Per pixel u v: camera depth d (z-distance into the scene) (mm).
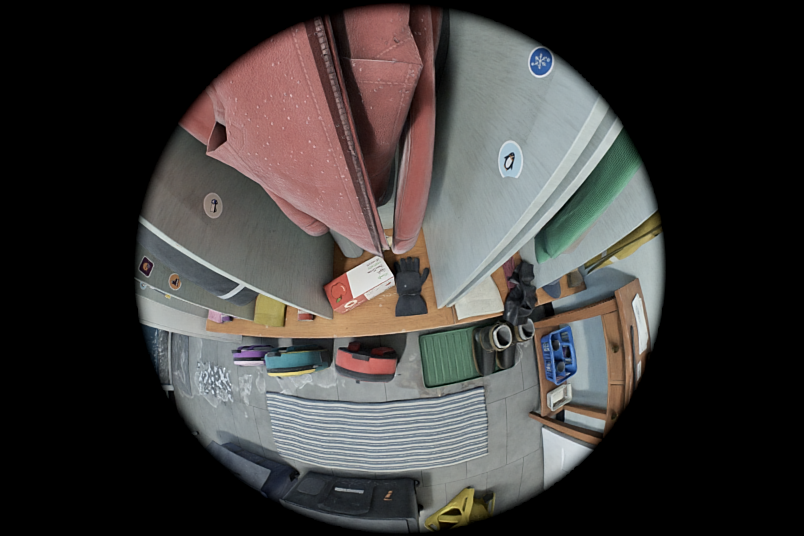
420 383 956
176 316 452
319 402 888
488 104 159
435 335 1064
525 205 158
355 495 471
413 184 174
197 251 147
